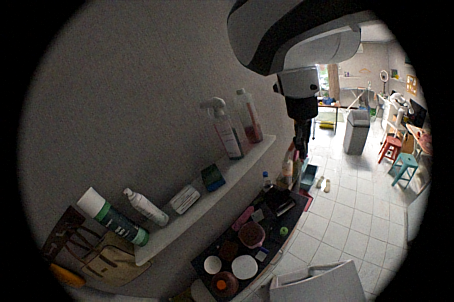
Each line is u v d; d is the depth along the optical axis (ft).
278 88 0.679
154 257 1.182
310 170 4.959
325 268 1.096
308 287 0.644
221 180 1.113
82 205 0.402
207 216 1.694
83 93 0.443
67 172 0.446
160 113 0.988
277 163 2.886
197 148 1.344
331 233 2.503
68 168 0.453
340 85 7.170
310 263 2.130
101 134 0.661
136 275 0.660
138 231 0.770
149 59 0.743
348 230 2.147
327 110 9.403
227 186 1.109
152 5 0.438
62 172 0.403
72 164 0.485
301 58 0.240
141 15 0.449
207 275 1.314
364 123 2.998
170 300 1.376
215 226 1.879
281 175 2.919
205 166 1.472
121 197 0.865
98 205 0.518
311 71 0.416
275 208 1.630
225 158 1.544
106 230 0.737
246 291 2.172
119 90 0.673
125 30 0.448
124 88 0.698
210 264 1.469
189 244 1.580
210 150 1.468
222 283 0.995
